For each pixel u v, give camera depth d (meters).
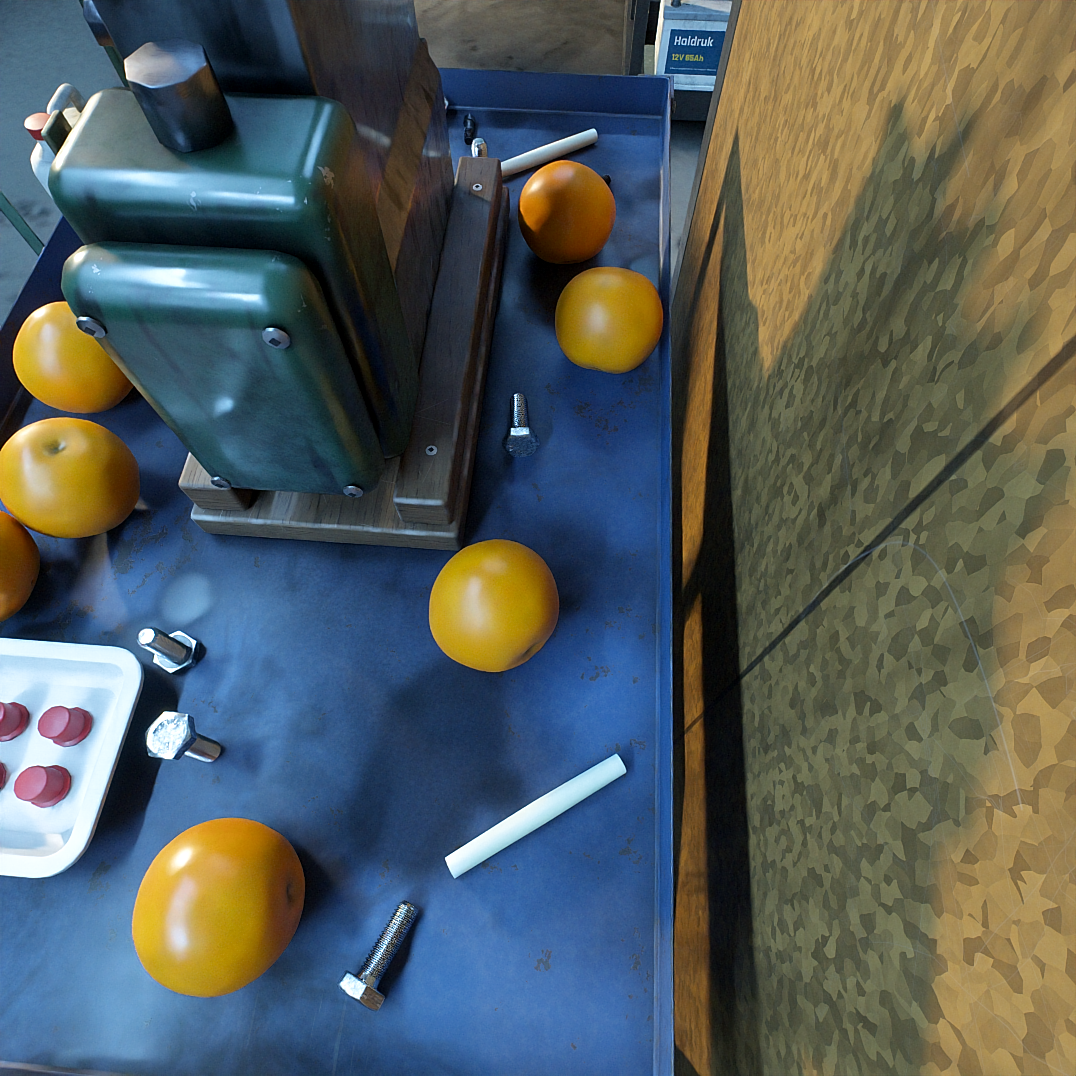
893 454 0.256
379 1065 0.315
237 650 0.400
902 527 0.245
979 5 0.218
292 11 0.242
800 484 0.357
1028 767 0.172
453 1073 0.313
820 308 0.345
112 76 1.961
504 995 0.326
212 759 0.368
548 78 0.586
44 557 0.426
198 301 0.242
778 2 0.470
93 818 0.338
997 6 0.208
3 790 0.362
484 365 0.465
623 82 0.584
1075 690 0.158
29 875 0.327
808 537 0.340
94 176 0.242
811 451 0.344
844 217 0.321
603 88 0.590
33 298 0.488
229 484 0.353
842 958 0.269
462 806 0.362
